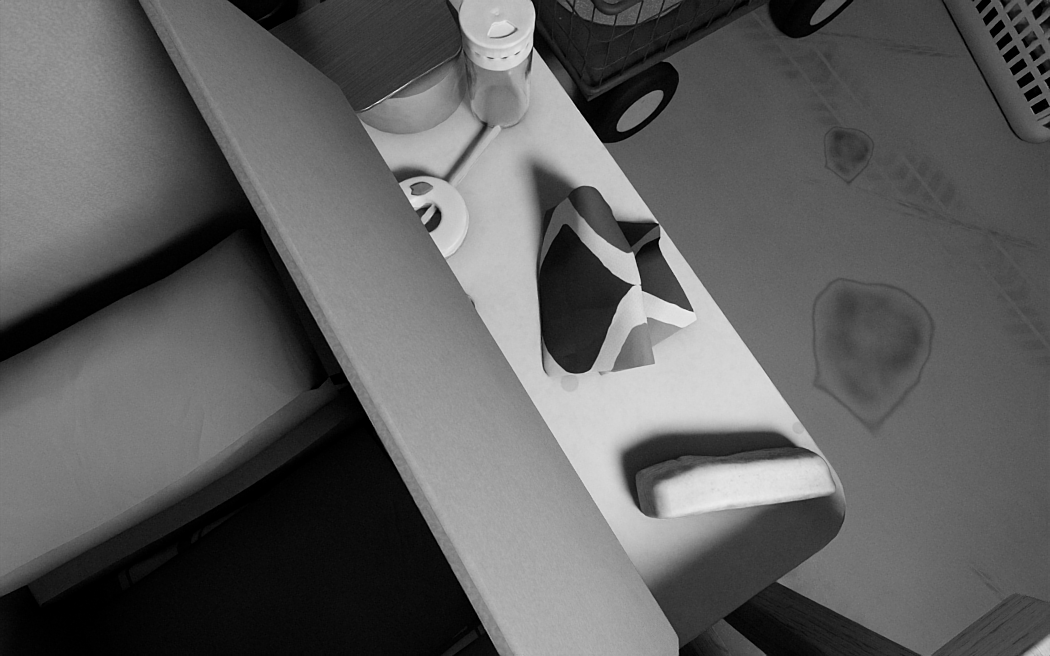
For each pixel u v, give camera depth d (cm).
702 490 37.3
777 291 121.4
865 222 124.9
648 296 40.9
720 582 39.7
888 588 108.7
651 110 122.4
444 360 23.0
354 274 20.4
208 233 40.0
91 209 32.3
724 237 124.0
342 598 37.0
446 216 43.3
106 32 24.2
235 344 31.5
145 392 31.1
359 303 19.4
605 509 40.7
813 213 125.3
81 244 34.2
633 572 28.1
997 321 120.2
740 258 123.0
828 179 127.1
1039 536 110.9
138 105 28.1
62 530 30.1
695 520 40.6
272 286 34.1
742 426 42.0
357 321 18.5
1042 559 110.0
